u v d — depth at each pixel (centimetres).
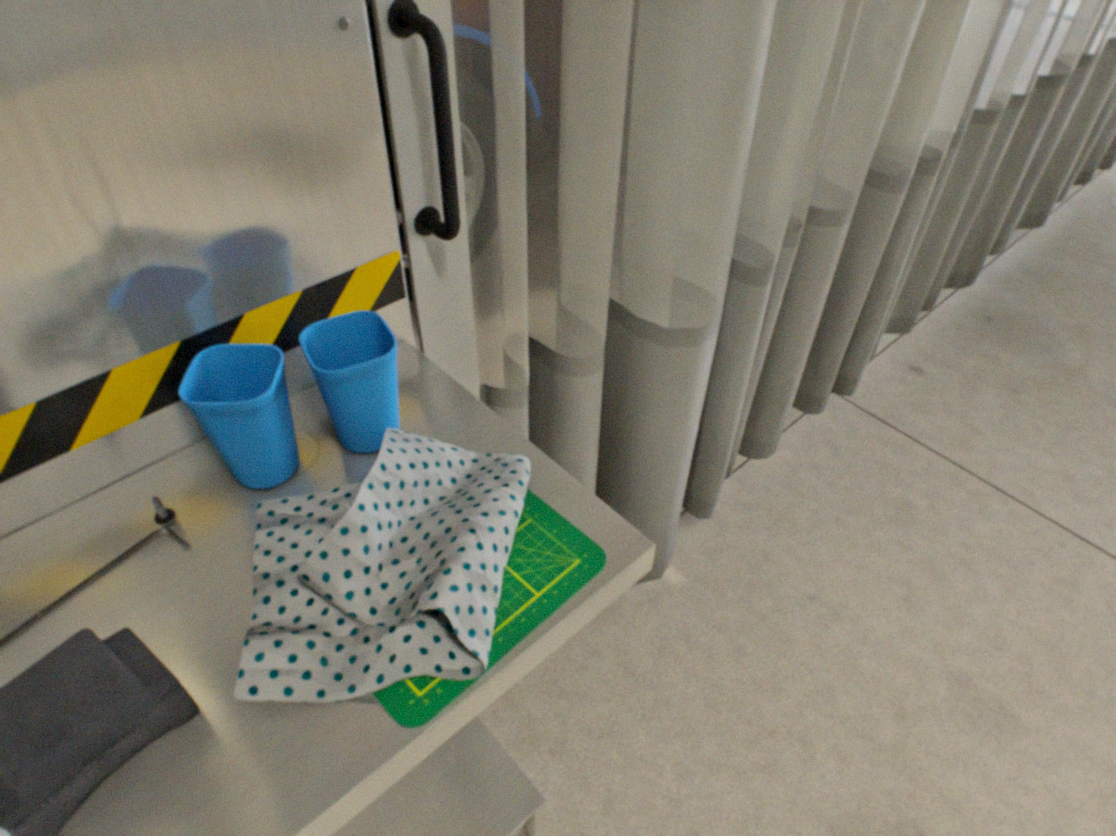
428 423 61.9
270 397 50.0
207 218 50.8
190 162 48.0
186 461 58.2
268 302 57.6
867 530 169.6
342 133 54.4
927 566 162.7
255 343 58.7
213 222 51.2
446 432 61.1
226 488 56.3
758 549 165.2
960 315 231.8
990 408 200.6
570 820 123.9
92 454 54.1
